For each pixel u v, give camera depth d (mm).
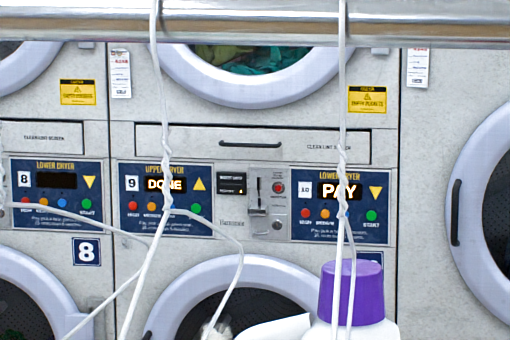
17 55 3704
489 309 3626
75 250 3845
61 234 3842
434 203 3620
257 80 3597
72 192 3803
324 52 3541
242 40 566
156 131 3715
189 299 3772
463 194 3559
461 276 3653
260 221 3718
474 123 3551
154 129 3714
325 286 1105
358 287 1093
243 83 3602
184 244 3780
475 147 3524
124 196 3777
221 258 3742
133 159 3765
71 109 3750
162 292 3826
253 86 3597
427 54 3519
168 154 591
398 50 3544
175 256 3793
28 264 3845
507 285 3601
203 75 3616
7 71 3717
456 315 3681
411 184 3620
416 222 3641
